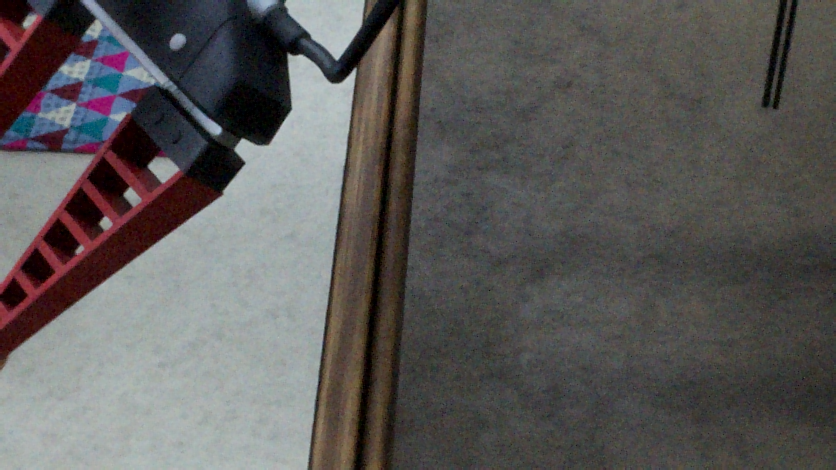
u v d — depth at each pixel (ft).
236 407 2.682
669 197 6.595
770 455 5.675
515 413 5.826
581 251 6.389
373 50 3.337
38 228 2.987
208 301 2.851
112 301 2.855
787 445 5.704
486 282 6.280
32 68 1.854
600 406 5.841
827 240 6.408
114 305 2.848
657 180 6.667
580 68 7.182
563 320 6.135
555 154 6.789
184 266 2.912
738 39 7.306
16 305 1.773
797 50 7.244
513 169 6.729
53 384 2.724
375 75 3.281
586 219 6.514
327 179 3.066
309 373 2.731
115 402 2.694
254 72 1.658
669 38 7.320
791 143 6.811
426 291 6.253
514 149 6.815
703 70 7.157
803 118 6.921
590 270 6.316
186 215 1.708
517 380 5.933
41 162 3.113
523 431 5.768
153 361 2.756
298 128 3.169
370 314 2.855
